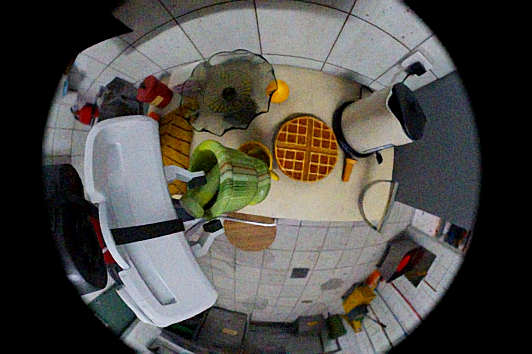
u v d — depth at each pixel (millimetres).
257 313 1295
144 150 83
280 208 372
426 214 958
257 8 134
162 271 65
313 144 317
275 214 375
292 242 1157
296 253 1162
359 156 321
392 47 112
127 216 62
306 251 1153
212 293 85
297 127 316
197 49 264
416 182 233
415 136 123
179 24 145
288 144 323
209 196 145
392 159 328
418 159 227
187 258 85
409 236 910
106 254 191
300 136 319
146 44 167
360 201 350
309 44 232
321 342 741
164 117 383
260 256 1195
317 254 1146
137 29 93
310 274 1170
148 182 82
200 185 139
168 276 66
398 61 139
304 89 342
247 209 380
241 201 153
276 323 1302
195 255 98
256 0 111
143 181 78
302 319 1155
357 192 350
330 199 359
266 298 1246
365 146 260
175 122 379
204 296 78
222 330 871
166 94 342
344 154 346
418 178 225
